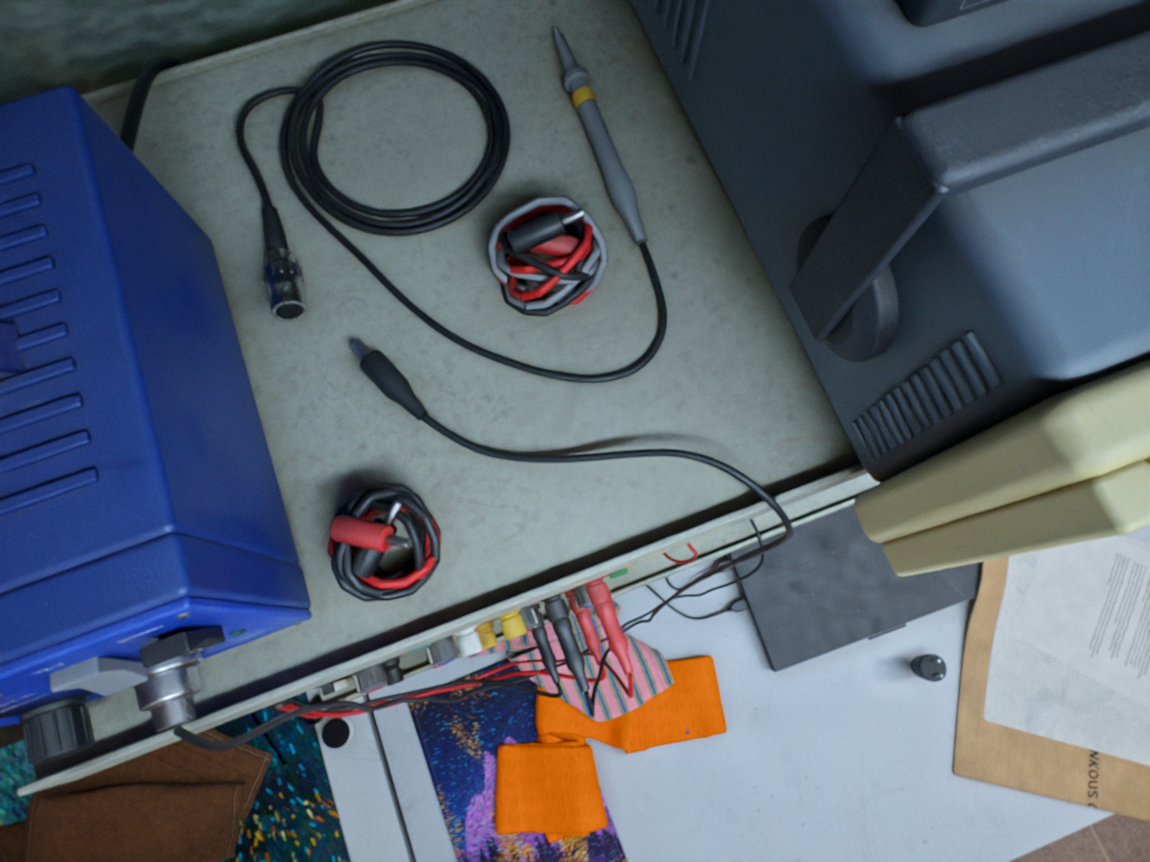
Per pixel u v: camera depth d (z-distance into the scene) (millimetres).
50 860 1000
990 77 189
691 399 306
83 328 206
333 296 319
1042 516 181
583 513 293
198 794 1010
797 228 258
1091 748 1038
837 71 205
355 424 304
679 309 317
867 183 185
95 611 185
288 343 313
